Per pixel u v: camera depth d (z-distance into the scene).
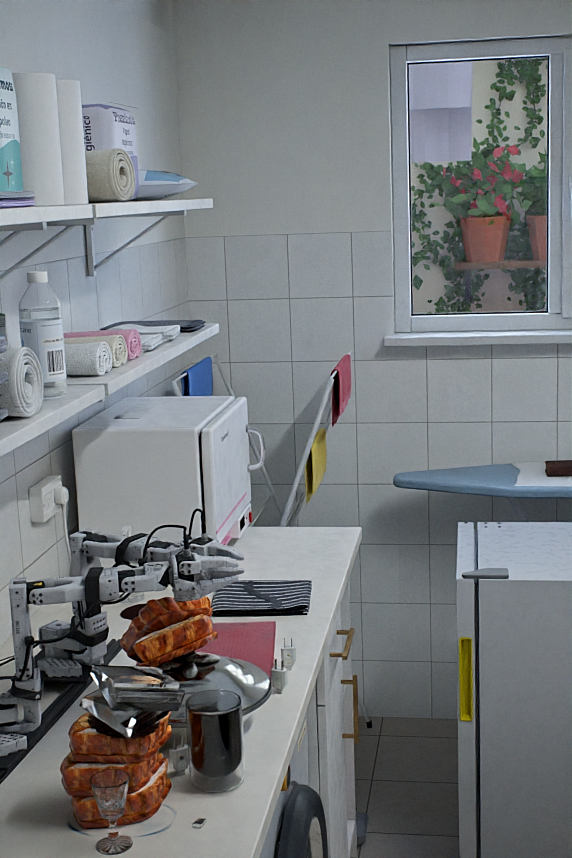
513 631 2.735
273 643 2.231
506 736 2.788
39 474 2.521
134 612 2.436
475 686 2.791
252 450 3.907
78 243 2.779
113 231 3.048
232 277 3.804
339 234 3.727
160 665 1.884
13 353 1.718
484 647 2.753
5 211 1.615
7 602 2.345
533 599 2.713
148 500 2.628
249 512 2.996
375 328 3.768
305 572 2.675
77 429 2.623
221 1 3.641
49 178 2.064
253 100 3.685
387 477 3.858
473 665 2.765
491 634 2.744
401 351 3.771
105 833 1.607
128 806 1.622
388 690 4.002
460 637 2.756
